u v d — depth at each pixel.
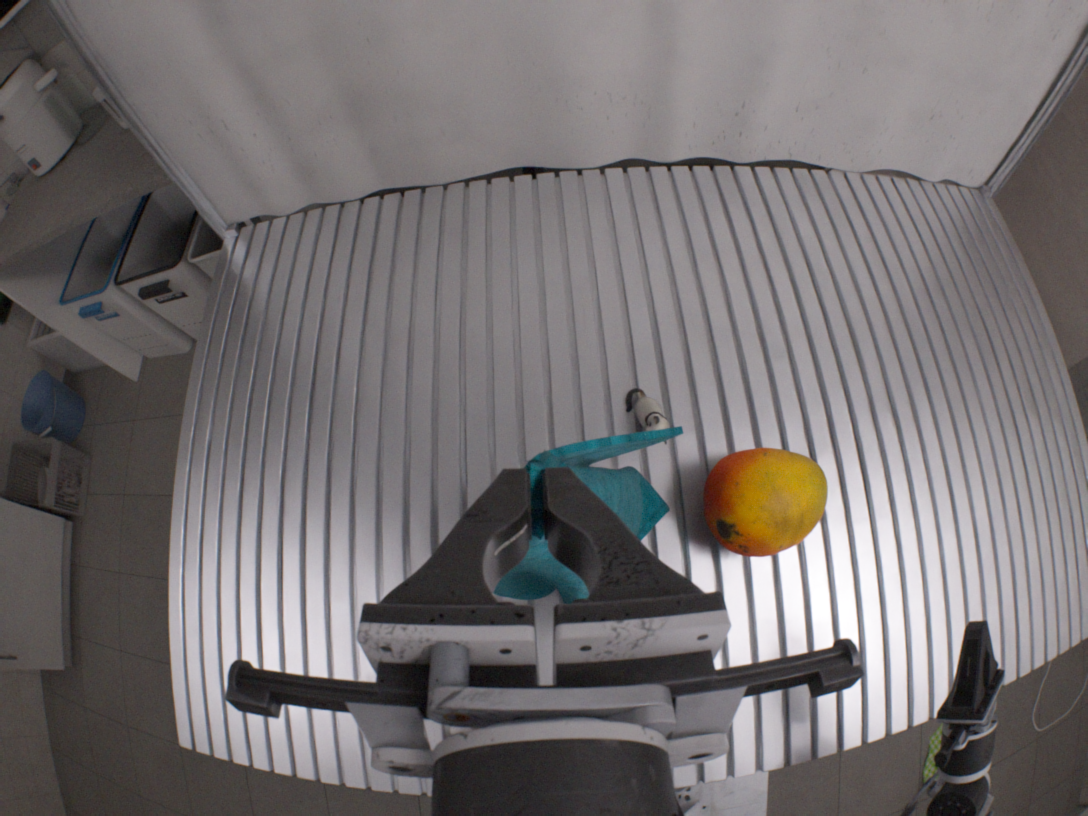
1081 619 0.477
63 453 1.387
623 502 0.314
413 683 0.114
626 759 0.087
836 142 0.717
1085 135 0.899
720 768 0.489
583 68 0.603
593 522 0.158
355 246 0.778
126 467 1.537
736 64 0.599
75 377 1.707
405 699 0.115
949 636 0.515
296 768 0.504
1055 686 1.042
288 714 0.542
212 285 0.765
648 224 0.741
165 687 1.254
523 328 0.693
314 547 0.607
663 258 0.719
